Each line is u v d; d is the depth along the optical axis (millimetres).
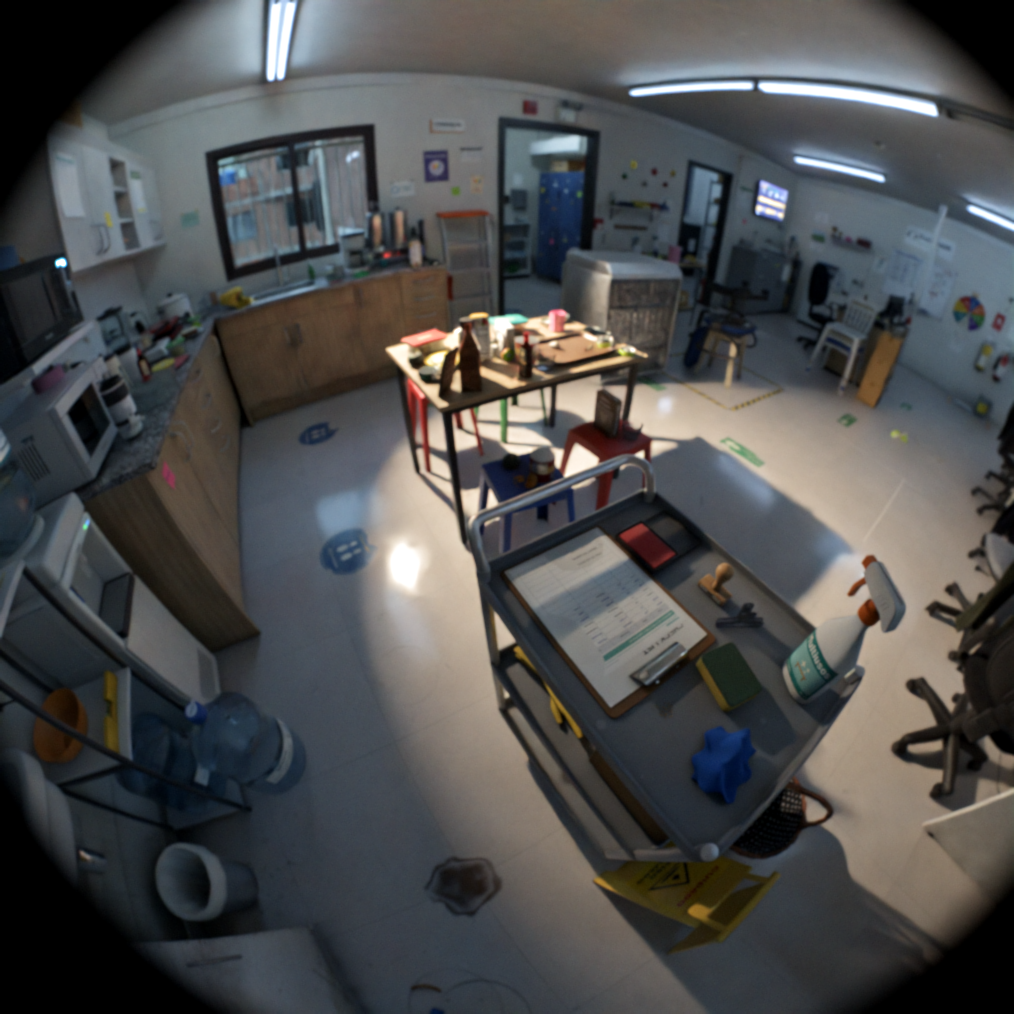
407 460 2335
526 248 6080
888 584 382
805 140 2693
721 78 1750
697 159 3793
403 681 1342
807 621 610
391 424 2635
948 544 1906
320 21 940
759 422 2875
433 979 588
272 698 1214
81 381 722
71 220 640
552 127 2832
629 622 638
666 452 2490
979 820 578
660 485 2240
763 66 1379
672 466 2381
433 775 1095
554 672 574
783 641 606
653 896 633
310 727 1159
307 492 2090
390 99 2067
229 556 1393
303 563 1715
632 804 635
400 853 886
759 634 620
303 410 2791
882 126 1550
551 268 5837
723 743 466
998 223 2097
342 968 563
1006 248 2584
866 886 688
